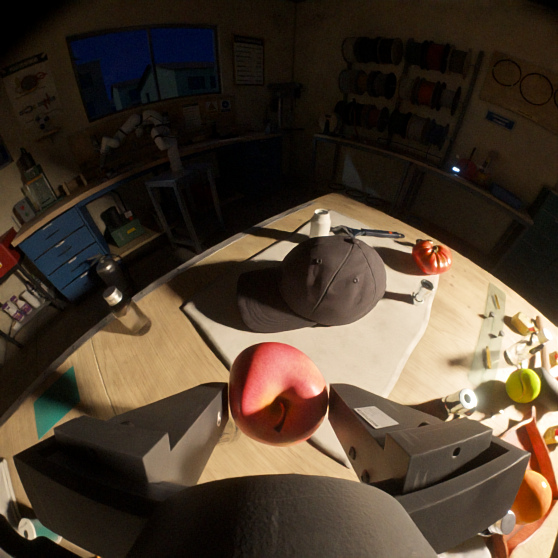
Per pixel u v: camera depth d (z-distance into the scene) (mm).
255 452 229
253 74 1630
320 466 223
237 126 2064
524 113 795
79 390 237
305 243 303
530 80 542
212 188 1634
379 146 1782
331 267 278
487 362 311
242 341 323
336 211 614
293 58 1720
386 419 72
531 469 183
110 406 234
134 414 60
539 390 240
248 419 97
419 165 1544
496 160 1304
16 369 879
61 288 1142
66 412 207
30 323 1182
